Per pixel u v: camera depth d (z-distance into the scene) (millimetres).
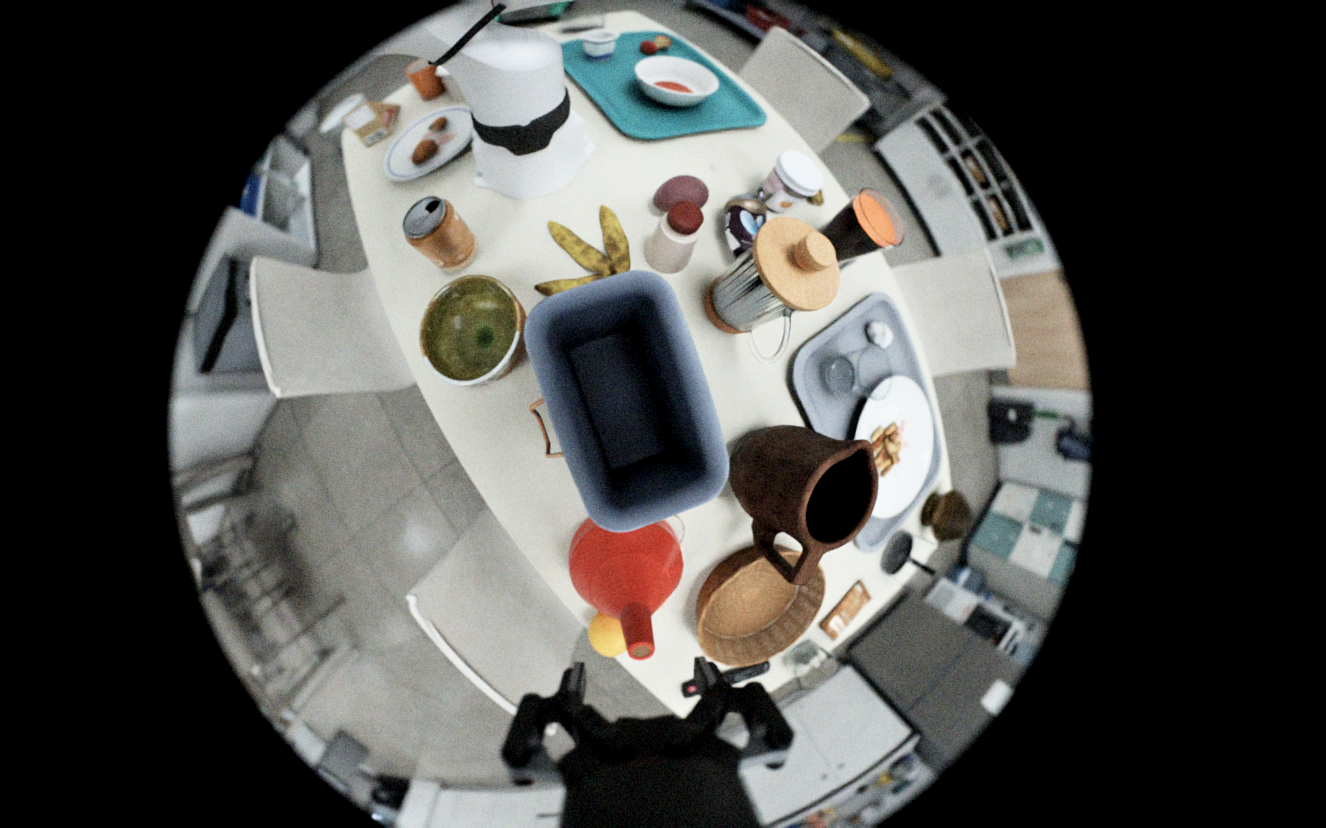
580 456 274
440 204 248
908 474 452
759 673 461
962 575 1351
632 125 350
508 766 80
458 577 468
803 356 396
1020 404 1062
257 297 259
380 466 1071
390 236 339
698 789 55
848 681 1229
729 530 435
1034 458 1041
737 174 379
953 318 621
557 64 158
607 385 394
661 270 380
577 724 117
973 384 1350
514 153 264
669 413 352
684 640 451
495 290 340
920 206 1070
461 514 1126
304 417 997
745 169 379
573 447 269
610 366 392
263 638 1034
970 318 553
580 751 95
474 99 168
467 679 1212
